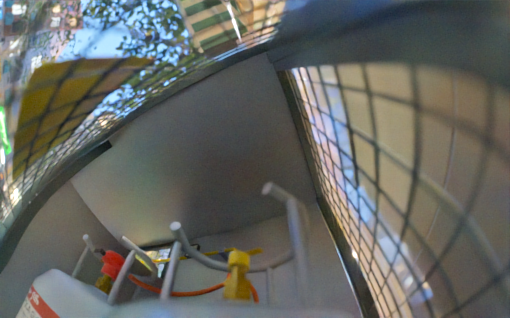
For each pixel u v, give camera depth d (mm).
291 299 414
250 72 506
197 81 476
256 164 637
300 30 152
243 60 465
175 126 568
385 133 263
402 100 84
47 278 80
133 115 504
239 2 1430
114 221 770
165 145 595
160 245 807
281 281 480
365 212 479
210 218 745
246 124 575
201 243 760
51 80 52
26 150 84
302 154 626
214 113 556
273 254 585
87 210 398
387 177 299
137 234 807
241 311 77
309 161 599
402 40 52
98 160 611
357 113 344
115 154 602
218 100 539
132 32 79
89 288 162
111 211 738
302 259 145
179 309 73
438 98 122
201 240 779
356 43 88
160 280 560
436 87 119
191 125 569
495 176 50
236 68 500
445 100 112
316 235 585
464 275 70
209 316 69
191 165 632
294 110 525
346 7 70
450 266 113
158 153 607
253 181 667
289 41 207
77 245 305
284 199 222
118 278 211
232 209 724
